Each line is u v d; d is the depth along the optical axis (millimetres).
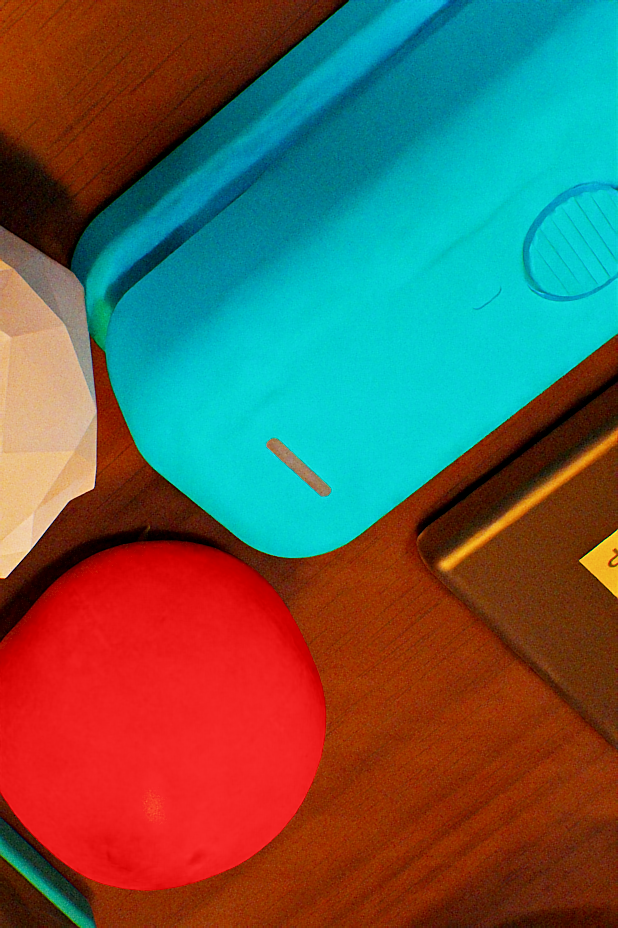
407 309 175
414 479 194
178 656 215
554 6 170
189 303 179
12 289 176
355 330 174
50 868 286
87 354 188
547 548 264
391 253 170
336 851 322
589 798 345
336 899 334
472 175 168
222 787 215
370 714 297
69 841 218
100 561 228
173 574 224
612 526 267
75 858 221
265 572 261
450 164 168
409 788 317
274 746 219
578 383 259
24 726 218
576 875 365
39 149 197
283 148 195
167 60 195
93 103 195
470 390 187
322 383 178
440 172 169
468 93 170
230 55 198
